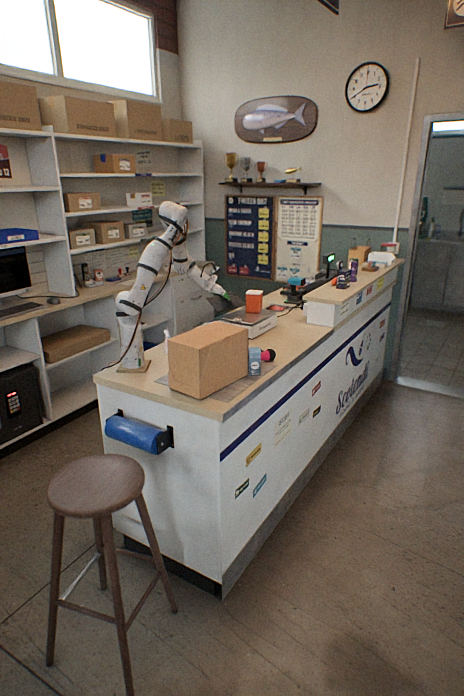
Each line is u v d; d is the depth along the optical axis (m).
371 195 3.708
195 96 4.241
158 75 4.060
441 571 2.153
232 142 4.190
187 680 1.701
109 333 3.702
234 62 3.959
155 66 4.025
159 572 1.836
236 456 1.872
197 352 1.688
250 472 2.020
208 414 1.695
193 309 4.431
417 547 2.287
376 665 1.751
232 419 1.782
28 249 3.252
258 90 3.924
